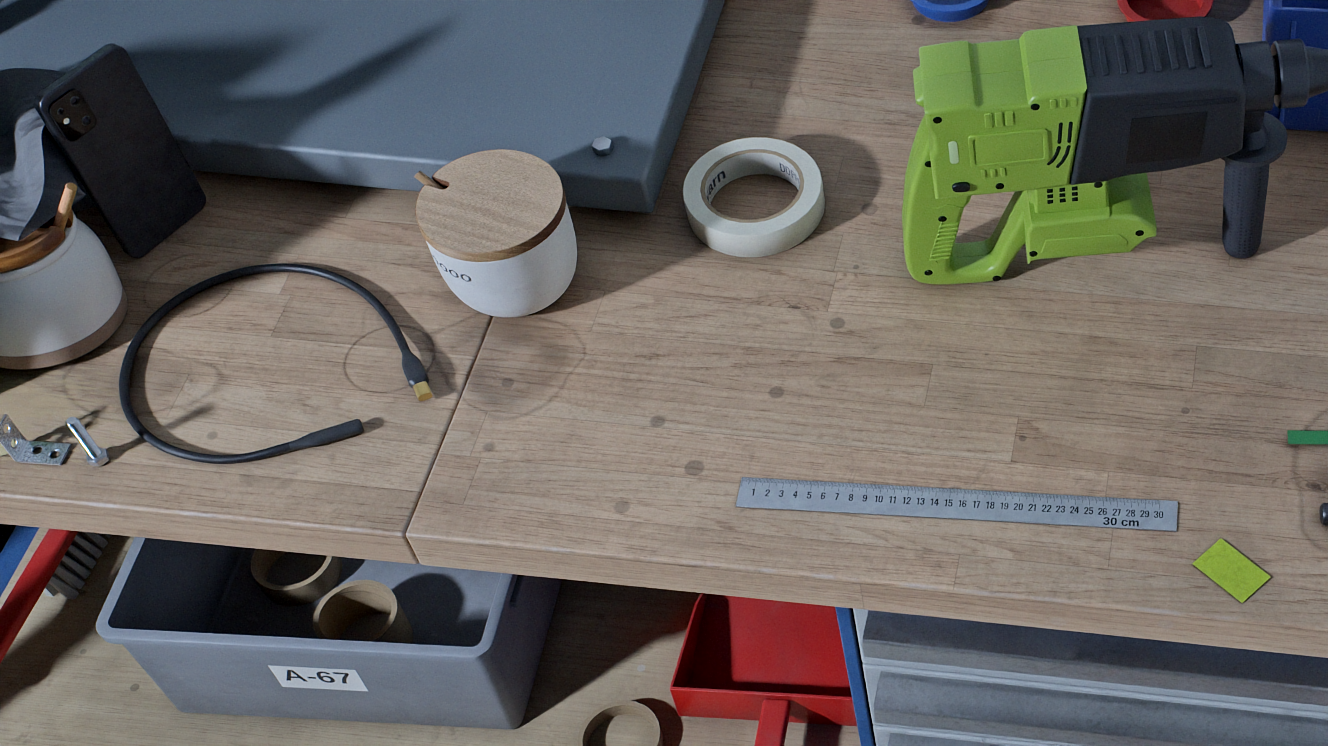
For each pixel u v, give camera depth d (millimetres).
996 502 1317
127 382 1379
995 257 1426
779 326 1417
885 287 1440
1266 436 1352
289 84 1504
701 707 2017
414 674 1935
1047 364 1394
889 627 1376
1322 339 1407
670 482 1330
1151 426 1358
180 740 2025
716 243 1455
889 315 1423
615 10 1557
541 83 1505
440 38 1537
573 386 1383
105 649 2093
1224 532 1302
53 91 1331
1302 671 1352
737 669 2067
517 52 1527
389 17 1552
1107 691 1456
